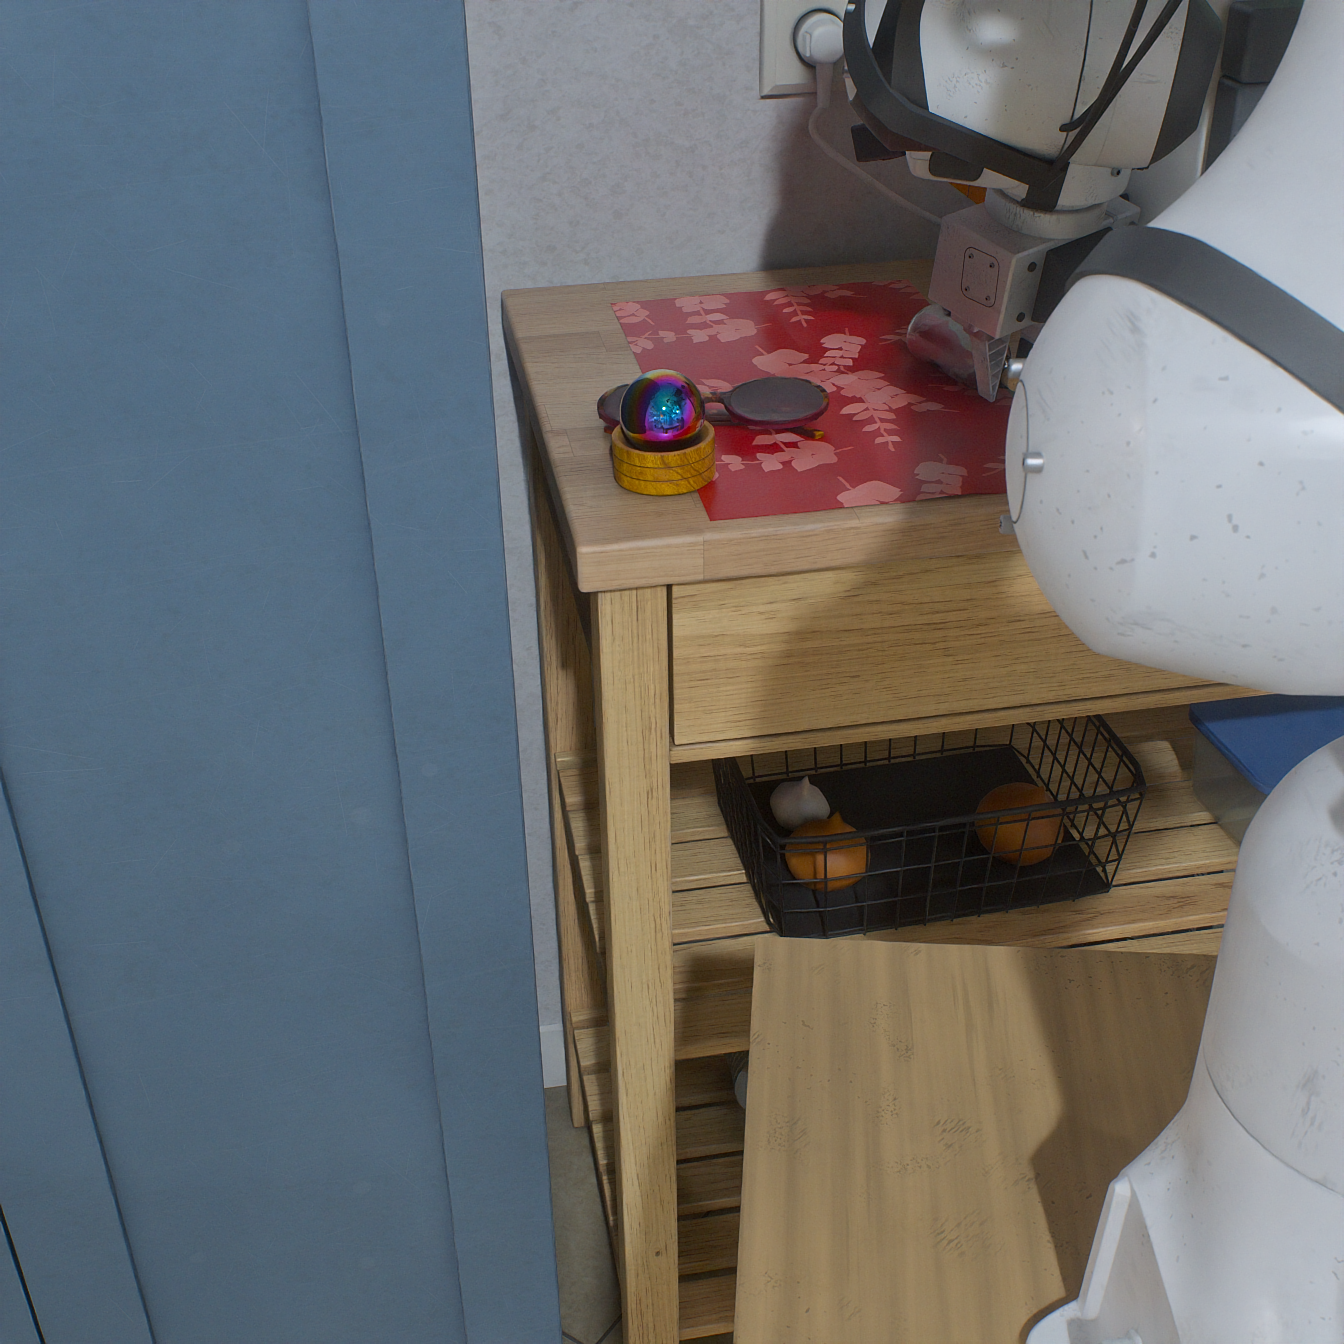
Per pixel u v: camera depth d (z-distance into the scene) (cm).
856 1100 67.3
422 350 86.0
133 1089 108.7
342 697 96.6
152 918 102.0
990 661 104.1
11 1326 116.5
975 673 104.4
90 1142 109.2
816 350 117.7
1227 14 92.0
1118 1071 68.5
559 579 138.7
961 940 125.9
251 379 86.0
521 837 103.0
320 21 77.1
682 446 98.3
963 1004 71.9
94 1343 118.9
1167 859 133.8
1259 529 34.7
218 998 106.1
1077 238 100.1
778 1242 61.4
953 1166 64.4
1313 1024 43.6
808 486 99.5
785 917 127.6
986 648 103.6
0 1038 103.6
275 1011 107.5
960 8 81.1
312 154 80.9
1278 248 35.0
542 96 125.4
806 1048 69.8
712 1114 151.7
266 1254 118.6
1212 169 38.4
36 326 82.6
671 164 129.8
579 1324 152.0
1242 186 36.5
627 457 98.2
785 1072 68.6
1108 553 36.1
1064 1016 71.2
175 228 81.5
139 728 95.2
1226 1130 48.1
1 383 83.8
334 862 102.4
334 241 83.2
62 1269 114.6
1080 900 129.7
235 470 88.3
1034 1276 60.1
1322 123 35.9
